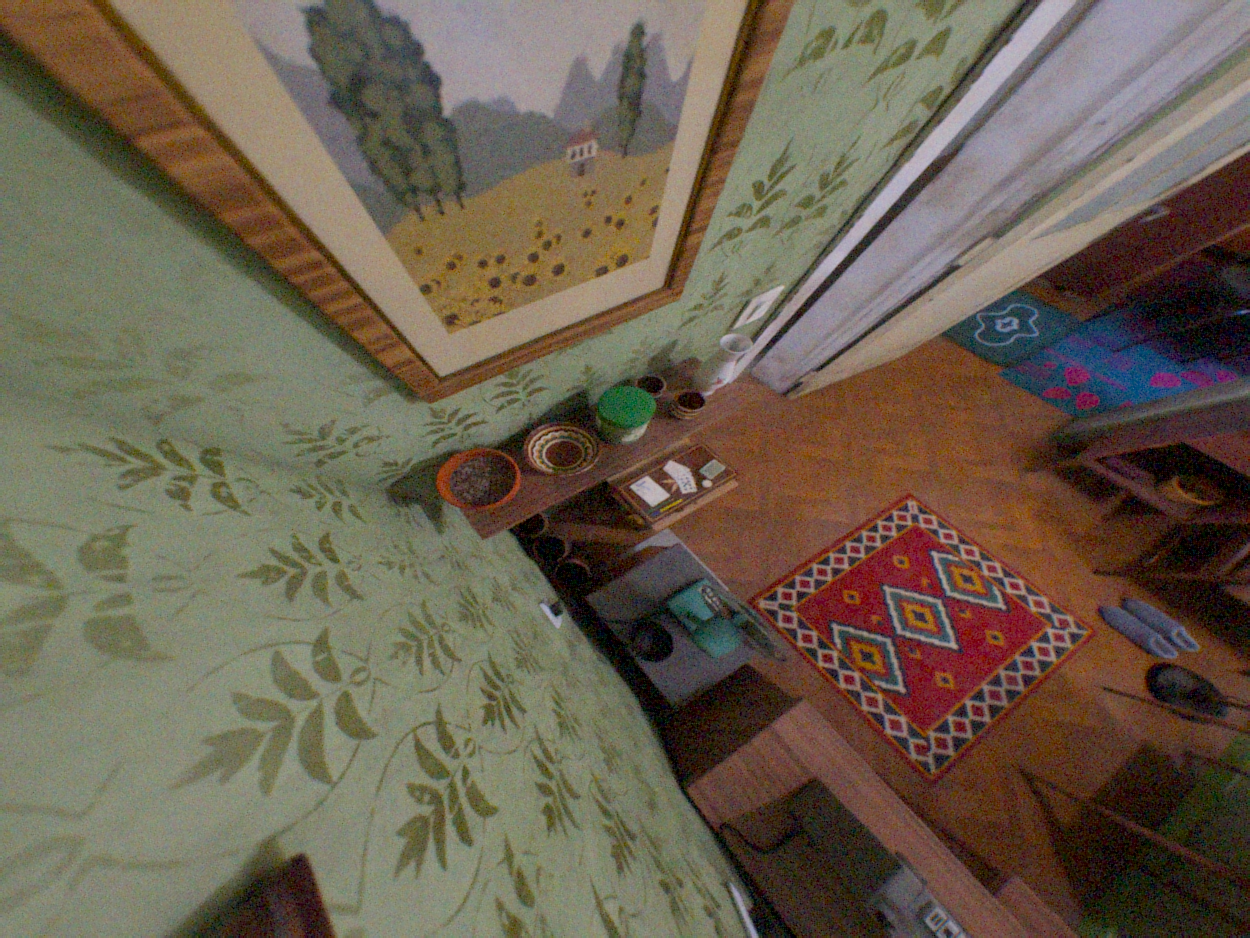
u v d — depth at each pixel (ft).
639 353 1.738
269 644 0.658
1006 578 5.089
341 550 1.057
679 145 0.766
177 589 0.593
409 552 1.433
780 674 4.619
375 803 0.611
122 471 0.661
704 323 1.807
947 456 5.979
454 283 0.797
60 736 0.384
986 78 1.085
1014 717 4.383
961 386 6.616
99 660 0.453
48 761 0.367
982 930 1.914
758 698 2.681
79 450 0.623
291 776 0.536
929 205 3.328
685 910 1.217
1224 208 5.685
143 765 0.419
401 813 0.636
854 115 0.996
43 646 0.421
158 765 0.429
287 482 1.077
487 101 0.533
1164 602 4.935
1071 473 5.810
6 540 0.461
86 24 0.322
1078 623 4.820
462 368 1.089
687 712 2.982
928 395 6.536
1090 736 4.289
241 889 0.413
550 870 0.835
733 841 2.083
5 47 0.339
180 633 0.550
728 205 1.074
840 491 5.728
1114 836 3.899
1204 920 3.303
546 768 1.132
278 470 1.083
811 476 5.852
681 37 0.585
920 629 4.814
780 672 4.629
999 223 3.087
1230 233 5.812
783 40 0.706
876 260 3.956
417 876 0.583
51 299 0.514
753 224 1.231
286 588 0.784
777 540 5.392
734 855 2.059
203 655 0.554
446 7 0.432
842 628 4.833
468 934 0.584
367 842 0.557
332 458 1.233
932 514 5.522
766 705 2.564
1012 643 4.725
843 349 5.220
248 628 0.646
